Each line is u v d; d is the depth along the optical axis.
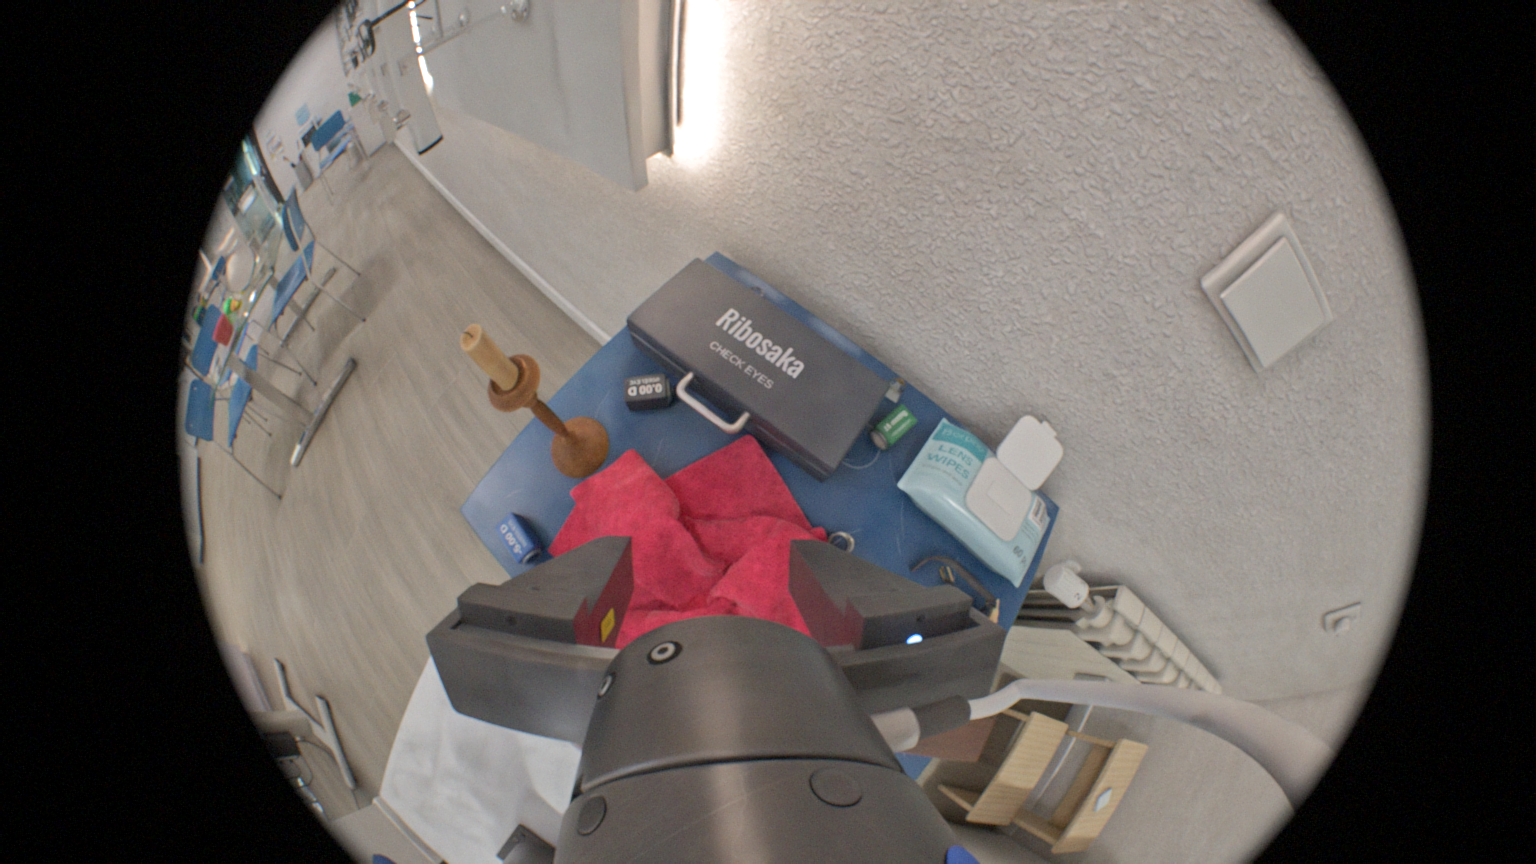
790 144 0.282
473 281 1.155
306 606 0.469
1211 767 0.283
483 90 0.273
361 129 1.023
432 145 0.181
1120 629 0.392
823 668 0.061
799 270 0.408
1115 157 0.144
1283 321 0.101
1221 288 0.135
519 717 0.057
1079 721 0.895
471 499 0.281
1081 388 0.290
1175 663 0.391
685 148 0.345
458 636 0.056
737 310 0.344
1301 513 0.143
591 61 0.189
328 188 1.154
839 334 0.418
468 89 0.283
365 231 1.114
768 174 0.323
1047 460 0.333
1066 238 0.209
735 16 0.190
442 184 1.191
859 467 0.368
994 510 0.325
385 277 1.063
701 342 0.326
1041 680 0.069
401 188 1.271
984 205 0.233
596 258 0.707
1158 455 0.269
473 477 0.928
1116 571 0.432
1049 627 0.520
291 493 0.593
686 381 0.319
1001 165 0.201
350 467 0.777
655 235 0.516
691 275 0.350
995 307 0.295
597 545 0.136
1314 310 0.074
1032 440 0.335
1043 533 0.379
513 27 0.164
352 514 0.727
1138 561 0.383
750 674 0.051
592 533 0.293
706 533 0.302
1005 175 0.204
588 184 0.502
